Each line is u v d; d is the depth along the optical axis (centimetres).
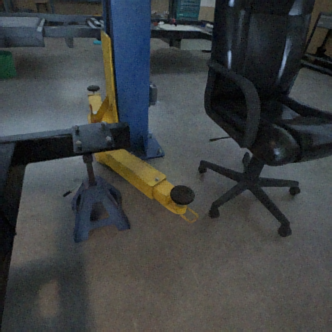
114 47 106.6
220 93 101.2
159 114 202.8
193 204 118.6
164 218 109.9
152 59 369.1
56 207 110.3
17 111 188.7
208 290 84.1
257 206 120.6
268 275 90.3
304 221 114.5
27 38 251.6
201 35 288.7
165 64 348.6
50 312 74.6
